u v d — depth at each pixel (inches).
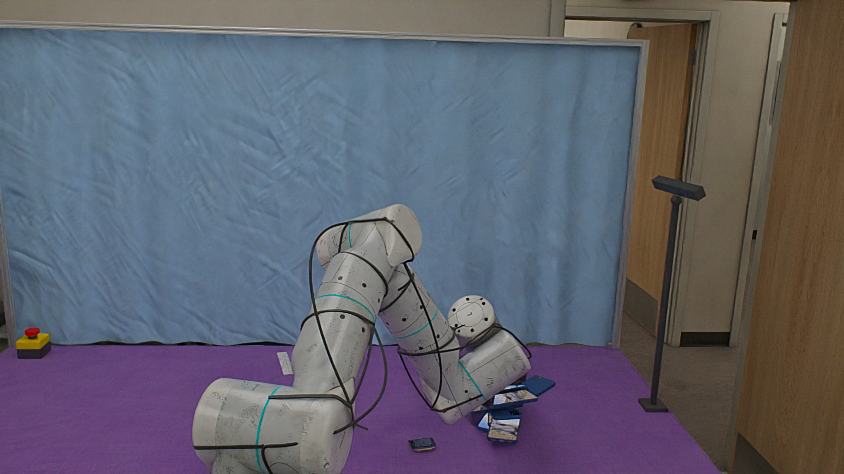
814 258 99.42
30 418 68.79
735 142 170.48
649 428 70.13
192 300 86.95
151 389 75.40
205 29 77.74
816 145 99.23
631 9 160.88
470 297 58.23
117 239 84.12
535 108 83.19
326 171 83.75
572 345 180.84
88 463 61.55
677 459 64.73
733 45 164.90
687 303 179.70
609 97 83.23
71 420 68.63
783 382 106.58
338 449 37.69
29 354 81.80
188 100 80.84
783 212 107.04
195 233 84.64
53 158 81.17
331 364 38.73
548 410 73.21
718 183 172.66
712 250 176.72
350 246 48.56
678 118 174.26
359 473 61.17
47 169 81.37
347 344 40.85
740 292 179.34
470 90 82.10
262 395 38.03
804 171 101.93
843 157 93.51
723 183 172.74
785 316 106.24
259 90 81.31
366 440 66.49
